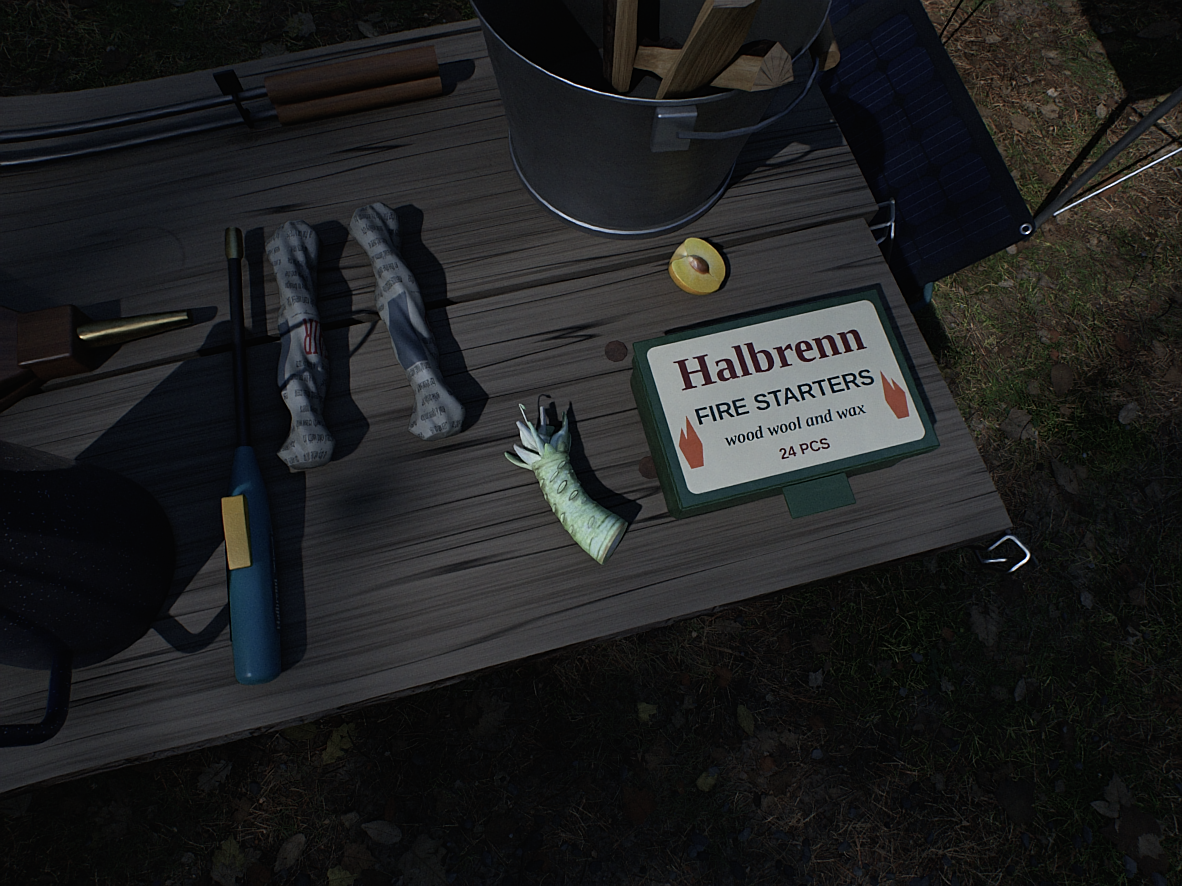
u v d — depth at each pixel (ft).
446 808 3.804
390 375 1.758
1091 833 3.885
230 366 1.748
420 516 1.662
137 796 3.758
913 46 4.136
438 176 1.924
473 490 1.685
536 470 1.639
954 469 1.746
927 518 1.708
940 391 1.803
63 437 1.682
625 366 1.789
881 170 4.212
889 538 1.691
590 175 1.634
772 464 1.537
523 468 1.705
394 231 1.783
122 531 1.427
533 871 3.739
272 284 1.815
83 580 1.320
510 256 1.864
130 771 3.789
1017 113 5.283
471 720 3.933
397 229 1.789
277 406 1.724
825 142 2.005
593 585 1.633
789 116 2.025
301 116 1.918
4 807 3.715
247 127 1.948
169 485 1.660
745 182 1.956
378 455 1.700
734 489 1.518
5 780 1.471
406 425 1.723
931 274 4.014
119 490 1.488
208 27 5.217
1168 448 4.559
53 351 1.638
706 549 1.666
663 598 1.631
